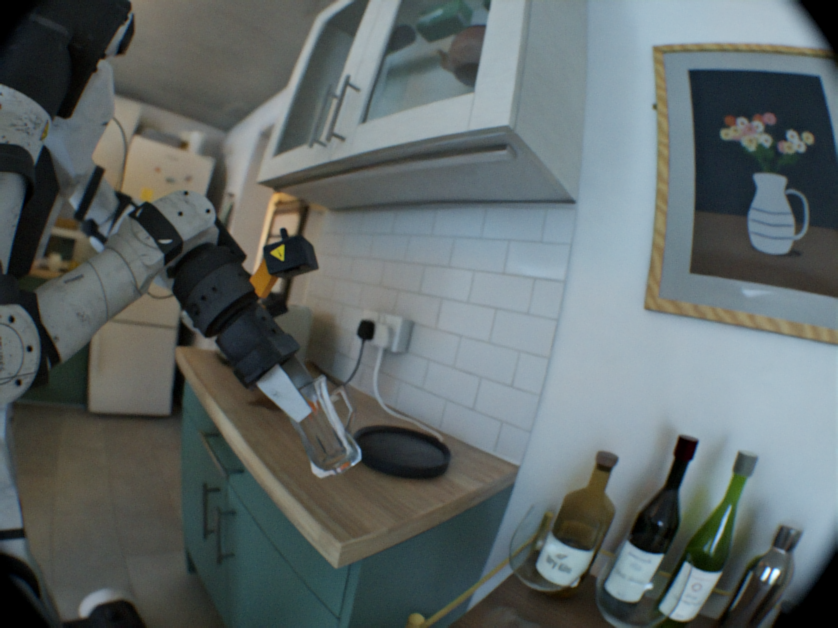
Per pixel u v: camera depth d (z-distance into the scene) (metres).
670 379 0.510
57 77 0.156
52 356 0.207
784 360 0.376
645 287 0.562
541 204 0.712
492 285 0.769
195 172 2.032
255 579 0.554
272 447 0.529
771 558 0.241
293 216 4.244
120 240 0.282
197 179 2.053
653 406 0.522
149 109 2.150
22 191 0.163
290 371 0.424
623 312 0.584
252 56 1.535
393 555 0.410
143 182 1.791
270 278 0.378
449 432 0.786
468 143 0.533
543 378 0.662
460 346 0.802
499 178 0.650
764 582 0.228
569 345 0.646
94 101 0.263
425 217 0.929
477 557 0.619
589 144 0.658
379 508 0.431
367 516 0.406
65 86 0.172
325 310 1.173
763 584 0.228
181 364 0.861
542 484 0.632
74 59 0.167
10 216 0.154
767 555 0.250
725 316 0.446
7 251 0.160
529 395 0.676
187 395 0.928
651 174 0.567
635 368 0.555
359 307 1.056
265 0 1.095
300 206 4.121
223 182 2.390
